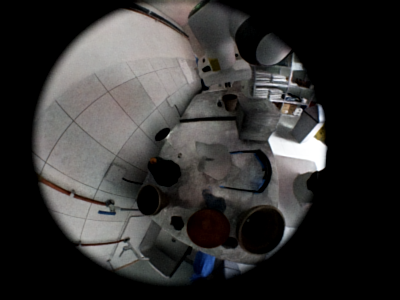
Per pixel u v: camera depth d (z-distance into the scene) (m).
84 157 0.167
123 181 0.314
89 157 0.185
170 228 0.171
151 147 0.477
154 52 0.361
